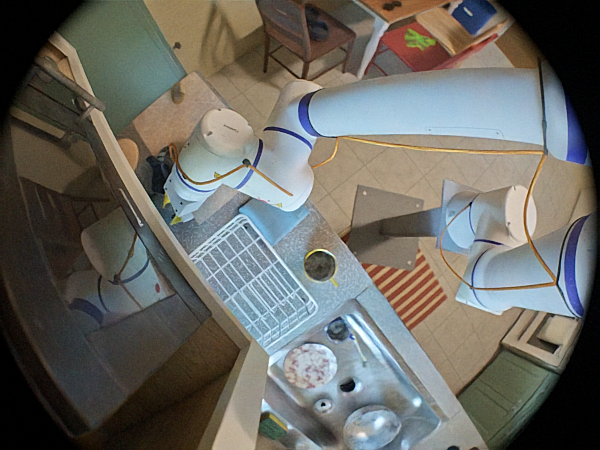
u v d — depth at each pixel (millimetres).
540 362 1100
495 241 562
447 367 1659
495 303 476
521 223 533
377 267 1683
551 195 1713
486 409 1208
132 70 597
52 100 218
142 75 646
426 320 1673
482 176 1711
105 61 490
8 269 84
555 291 188
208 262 774
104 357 122
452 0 996
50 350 86
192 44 1309
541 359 1083
